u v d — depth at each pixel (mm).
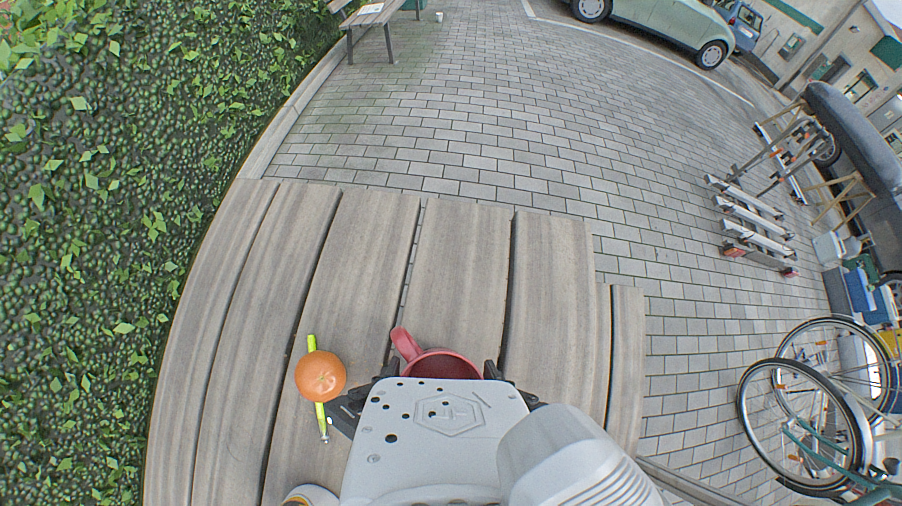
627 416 410
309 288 352
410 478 68
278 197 410
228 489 198
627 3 1876
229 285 343
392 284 327
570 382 248
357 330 303
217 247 377
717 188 1016
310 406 261
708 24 1448
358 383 273
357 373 279
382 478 68
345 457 231
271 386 273
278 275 345
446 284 321
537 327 285
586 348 264
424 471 71
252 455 227
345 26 1480
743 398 506
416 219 379
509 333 287
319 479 216
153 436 221
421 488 57
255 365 286
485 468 71
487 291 312
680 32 1797
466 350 282
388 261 341
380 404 120
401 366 280
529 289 307
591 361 255
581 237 331
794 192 923
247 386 273
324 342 298
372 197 390
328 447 237
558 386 249
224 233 389
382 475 69
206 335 307
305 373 230
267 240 373
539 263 321
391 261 341
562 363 260
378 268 338
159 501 163
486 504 55
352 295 324
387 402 122
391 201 384
